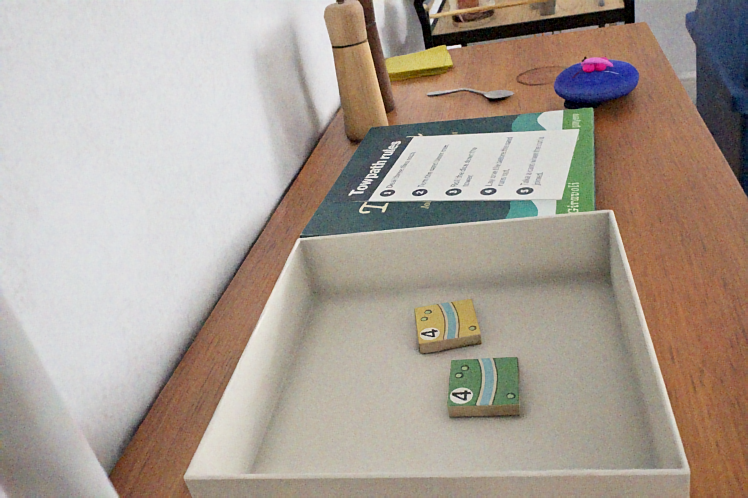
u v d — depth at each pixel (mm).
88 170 473
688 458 381
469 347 492
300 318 547
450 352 491
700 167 660
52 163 440
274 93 806
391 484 336
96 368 467
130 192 518
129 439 496
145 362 521
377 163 723
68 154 455
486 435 419
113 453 477
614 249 493
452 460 407
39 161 429
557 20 1367
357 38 830
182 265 582
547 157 657
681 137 723
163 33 579
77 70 469
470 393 436
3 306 135
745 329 459
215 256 639
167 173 570
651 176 663
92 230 473
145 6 556
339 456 427
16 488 144
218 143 661
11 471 142
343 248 559
